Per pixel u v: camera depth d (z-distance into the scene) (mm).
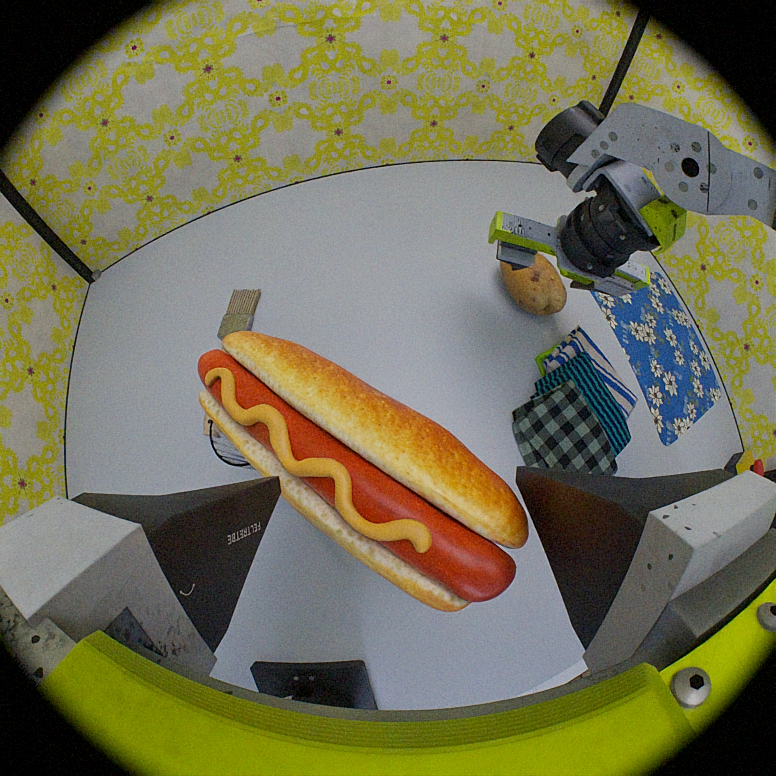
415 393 357
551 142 144
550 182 535
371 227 446
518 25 205
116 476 307
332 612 274
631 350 388
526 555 297
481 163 539
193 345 373
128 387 351
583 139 125
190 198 416
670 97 196
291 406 105
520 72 312
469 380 364
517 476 92
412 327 385
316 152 439
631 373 376
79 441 318
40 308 272
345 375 109
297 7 152
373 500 81
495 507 76
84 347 373
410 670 250
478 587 67
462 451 92
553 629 262
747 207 54
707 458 330
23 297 225
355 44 243
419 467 83
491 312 397
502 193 498
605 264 198
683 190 85
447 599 75
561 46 233
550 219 480
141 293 408
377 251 428
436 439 92
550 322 397
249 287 405
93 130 175
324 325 384
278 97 303
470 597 68
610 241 166
